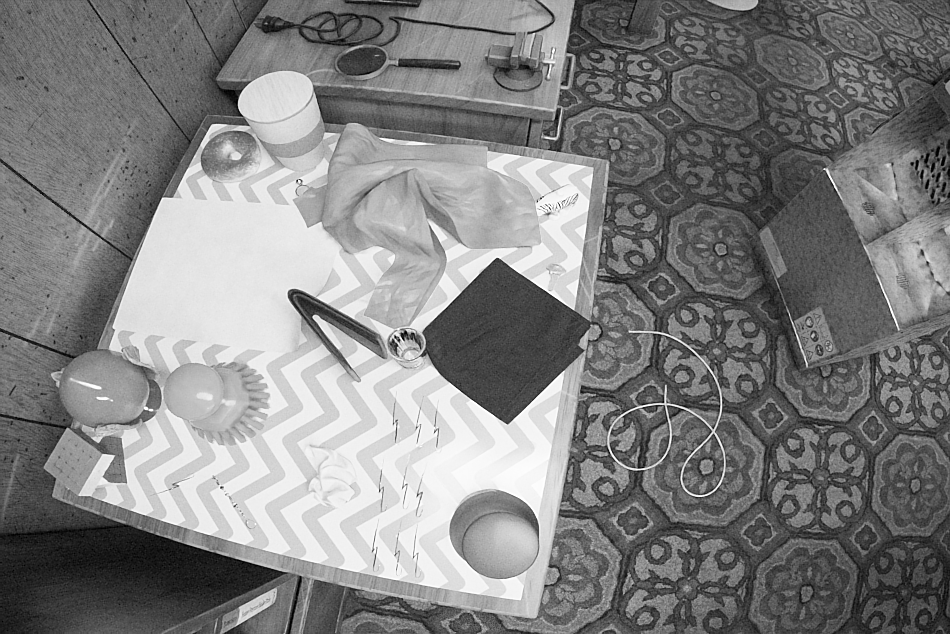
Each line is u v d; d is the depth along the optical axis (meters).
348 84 0.757
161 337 0.625
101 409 0.484
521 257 0.669
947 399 1.357
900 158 1.104
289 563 0.537
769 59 1.823
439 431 0.593
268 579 0.672
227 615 0.594
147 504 0.552
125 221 0.672
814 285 1.259
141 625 0.388
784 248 1.359
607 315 1.438
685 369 1.388
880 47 1.910
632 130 1.662
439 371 0.609
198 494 0.560
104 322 0.667
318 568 0.537
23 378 0.526
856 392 1.367
